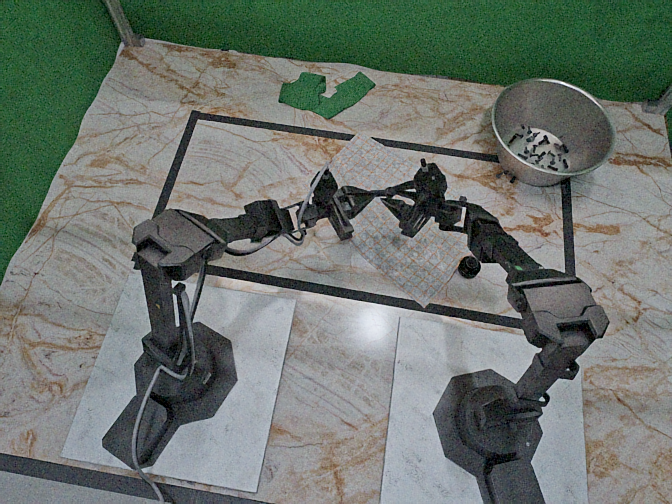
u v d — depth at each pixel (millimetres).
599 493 924
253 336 1038
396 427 960
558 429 962
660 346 1053
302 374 1016
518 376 1008
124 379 994
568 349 611
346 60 1406
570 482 920
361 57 1384
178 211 735
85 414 962
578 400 988
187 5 1309
